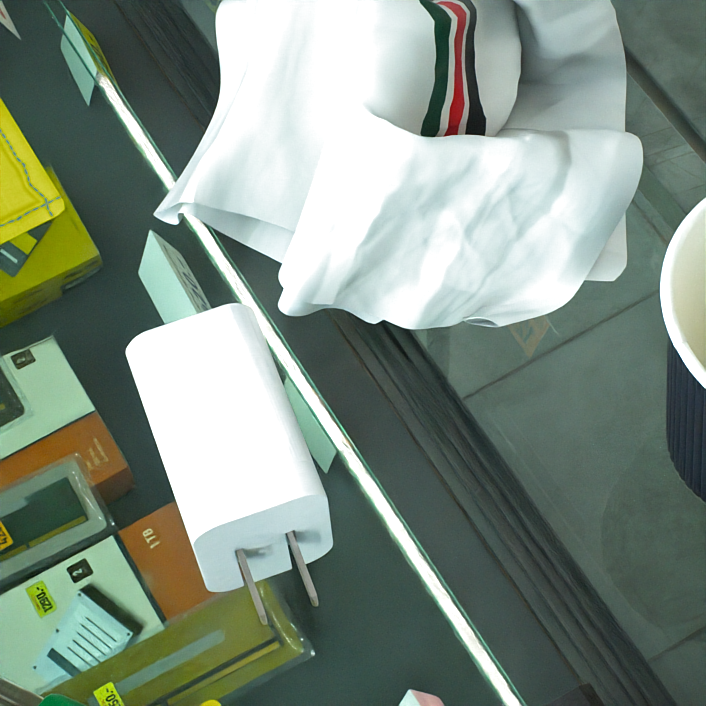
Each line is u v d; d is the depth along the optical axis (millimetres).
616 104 548
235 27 536
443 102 497
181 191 522
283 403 455
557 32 528
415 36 480
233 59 541
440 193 477
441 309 506
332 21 515
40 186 547
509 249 499
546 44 532
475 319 515
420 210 481
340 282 495
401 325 506
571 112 542
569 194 486
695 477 476
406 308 504
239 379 455
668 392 464
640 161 492
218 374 456
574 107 543
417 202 478
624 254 522
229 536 445
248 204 522
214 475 442
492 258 499
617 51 542
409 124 486
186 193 514
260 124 511
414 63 479
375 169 471
